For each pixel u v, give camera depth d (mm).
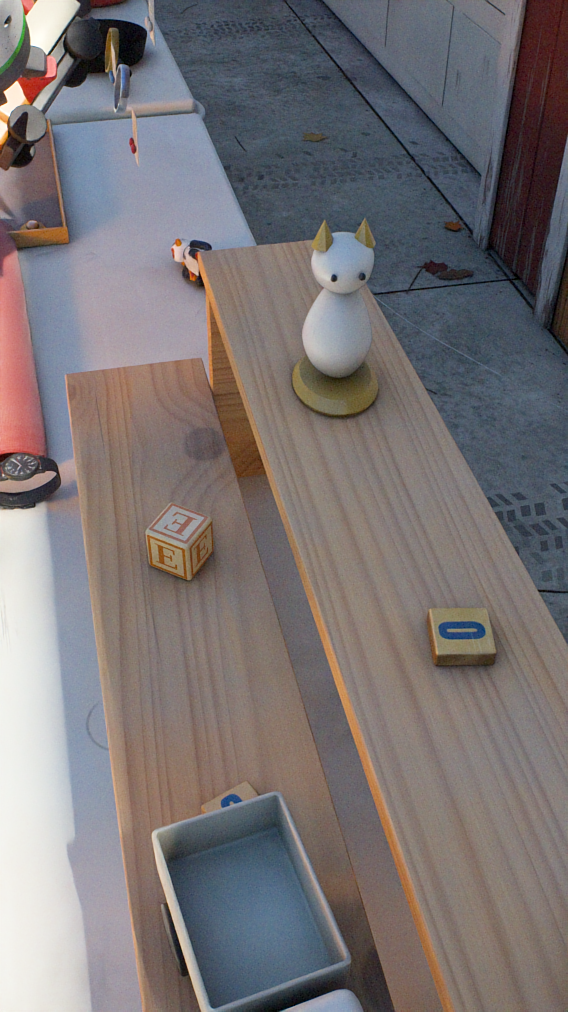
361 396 747
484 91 3152
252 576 788
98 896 715
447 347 2553
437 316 2661
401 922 704
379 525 660
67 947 687
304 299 868
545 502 2124
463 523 663
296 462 706
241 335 825
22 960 679
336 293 709
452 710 552
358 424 739
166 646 735
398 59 3857
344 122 3639
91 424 927
